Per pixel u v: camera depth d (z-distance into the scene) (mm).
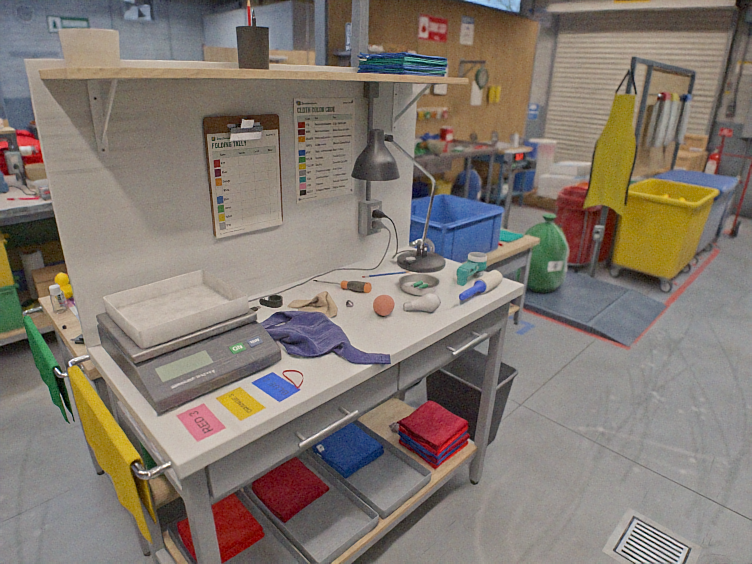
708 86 6200
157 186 1154
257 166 1325
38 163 2941
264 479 1646
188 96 1141
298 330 1226
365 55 1419
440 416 1845
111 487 1853
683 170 4884
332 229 1611
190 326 1029
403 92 1654
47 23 7694
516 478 1972
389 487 1660
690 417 2352
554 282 3554
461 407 2037
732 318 3416
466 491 1904
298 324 1283
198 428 899
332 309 1351
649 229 3723
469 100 5870
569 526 1749
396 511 1568
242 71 983
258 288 1465
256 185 1341
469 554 1638
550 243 3454
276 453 1009
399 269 1692
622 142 3553
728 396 2519
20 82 7689
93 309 1130
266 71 1022
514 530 1733
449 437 1744
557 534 1716
